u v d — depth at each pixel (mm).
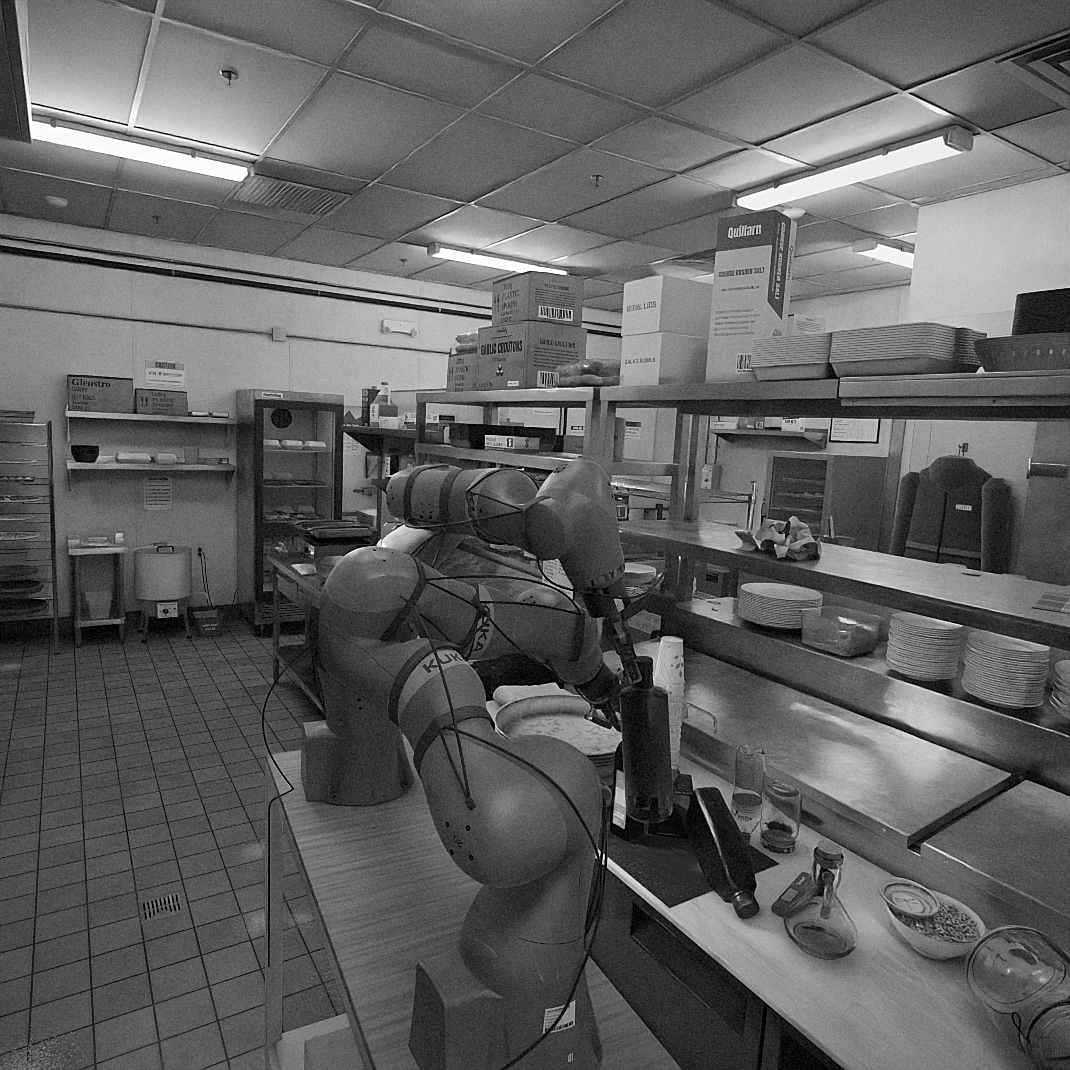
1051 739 1613
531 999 940
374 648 1147
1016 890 1286
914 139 3250
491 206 4591
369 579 1129
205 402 6219
